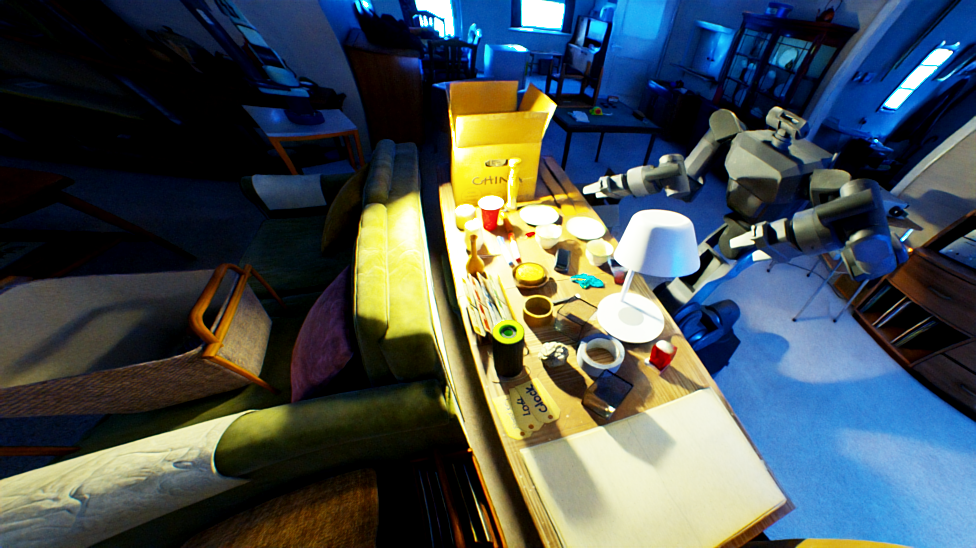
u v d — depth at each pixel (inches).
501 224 49.78
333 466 35.84
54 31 73.32
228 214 80.46
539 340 37.26
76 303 33.87
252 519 32.02
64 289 33.52
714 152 43.97
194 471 26.72
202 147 90.45
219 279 32.22
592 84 223.78
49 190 55.64
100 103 80.13
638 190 39.11
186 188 84.82
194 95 73.17
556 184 58.81
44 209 72.79
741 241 26.10
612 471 27.69
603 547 22.71
